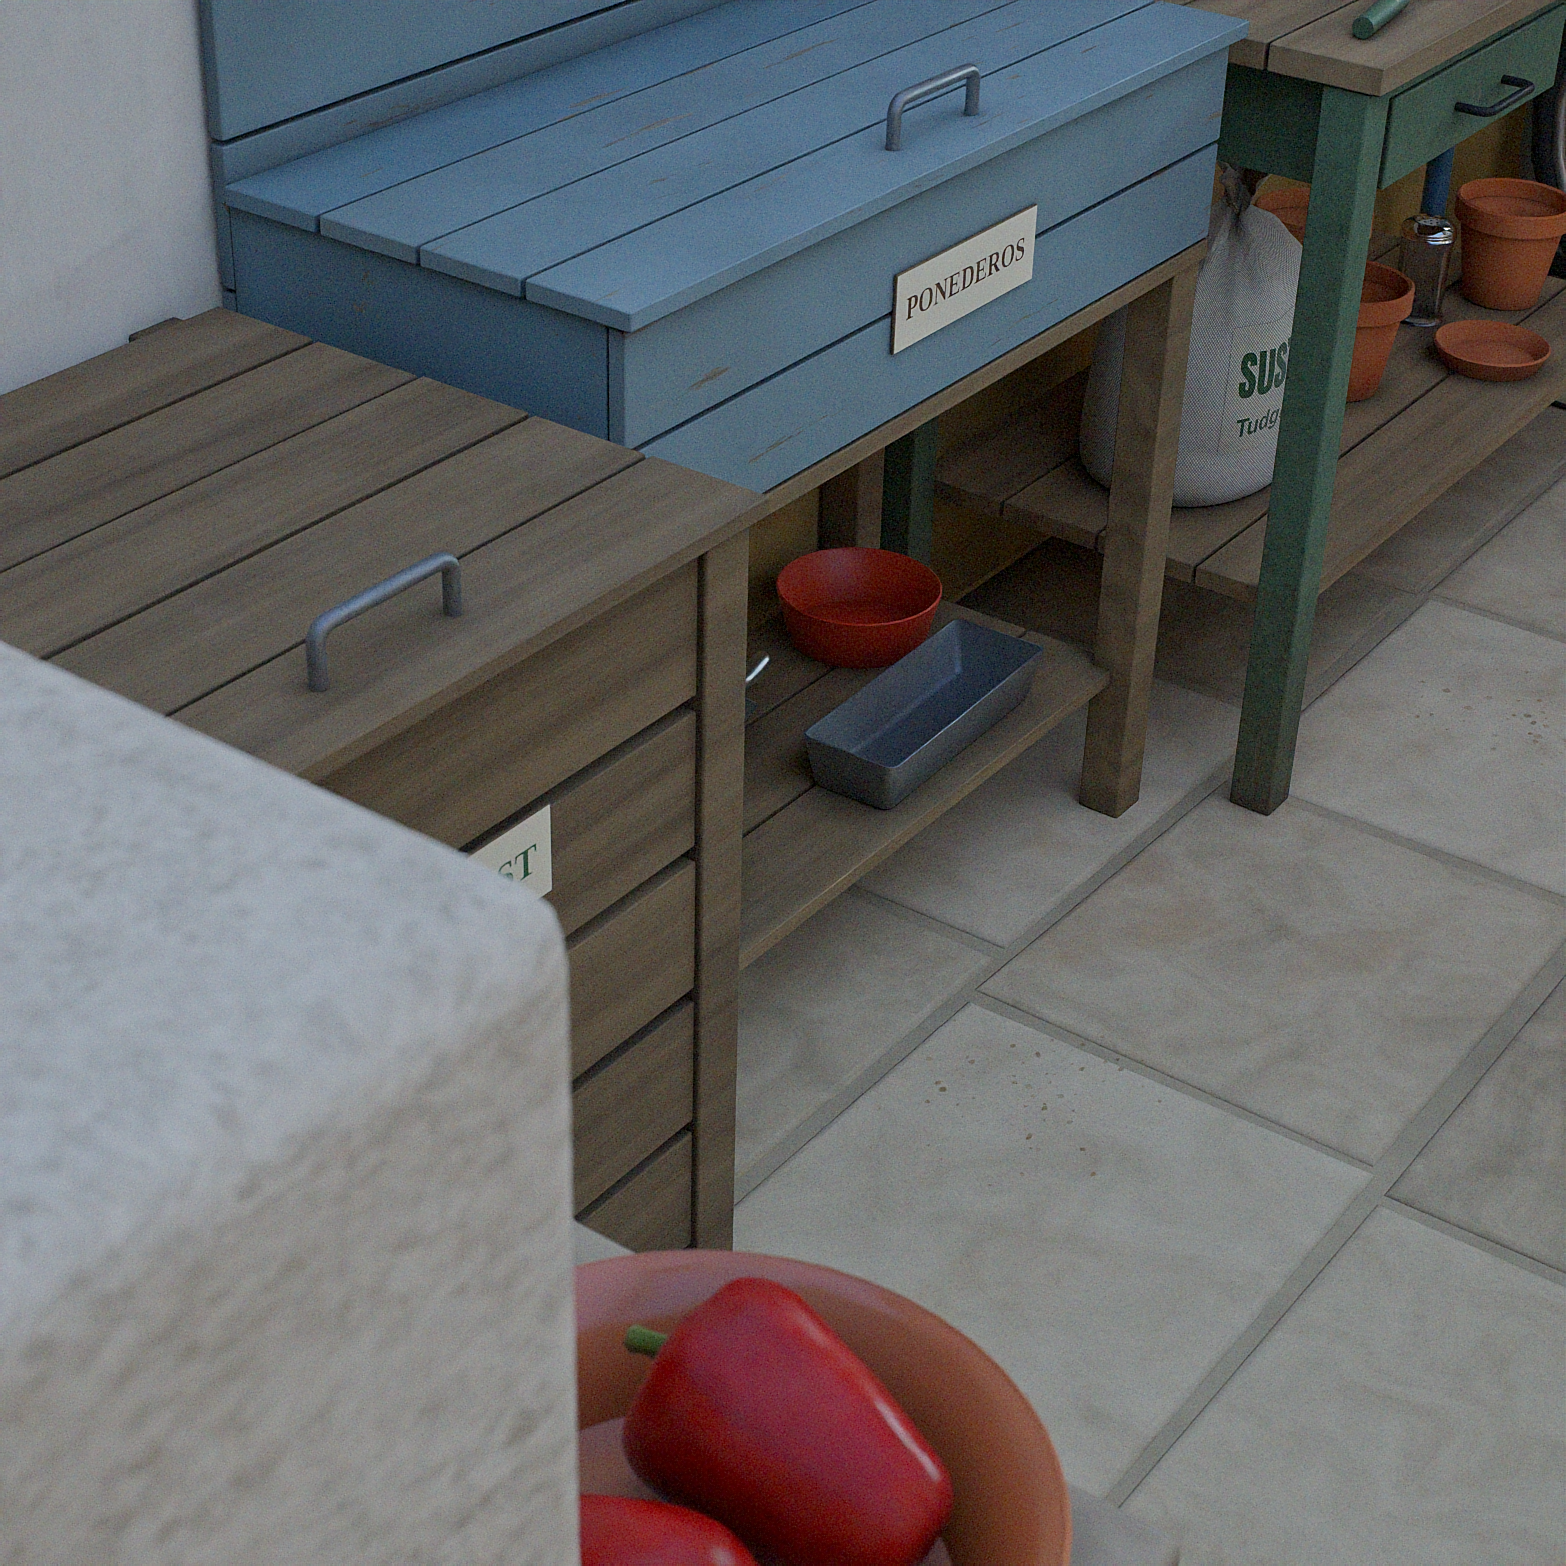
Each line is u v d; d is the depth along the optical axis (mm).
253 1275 532
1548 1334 2345
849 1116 2571
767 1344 941
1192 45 2514
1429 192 4085
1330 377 2754
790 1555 923
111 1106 518
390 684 1644
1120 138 2482
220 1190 517
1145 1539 984
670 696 1892
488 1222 596
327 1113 537
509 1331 619
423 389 2008
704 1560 873
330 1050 542
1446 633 3407
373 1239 562
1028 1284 2381
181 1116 519
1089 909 2872
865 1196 2474
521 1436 640
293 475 1881
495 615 1720
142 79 2068
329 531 1812
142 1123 515
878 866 2929
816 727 2709
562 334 1998
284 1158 529
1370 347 3343
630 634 1825
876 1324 1005
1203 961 2798
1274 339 3049
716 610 1891
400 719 1619
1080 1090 2613
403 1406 593
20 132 1987
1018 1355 2306
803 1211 2455
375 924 571
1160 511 2839
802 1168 2505
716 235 2068
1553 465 3835
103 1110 517
